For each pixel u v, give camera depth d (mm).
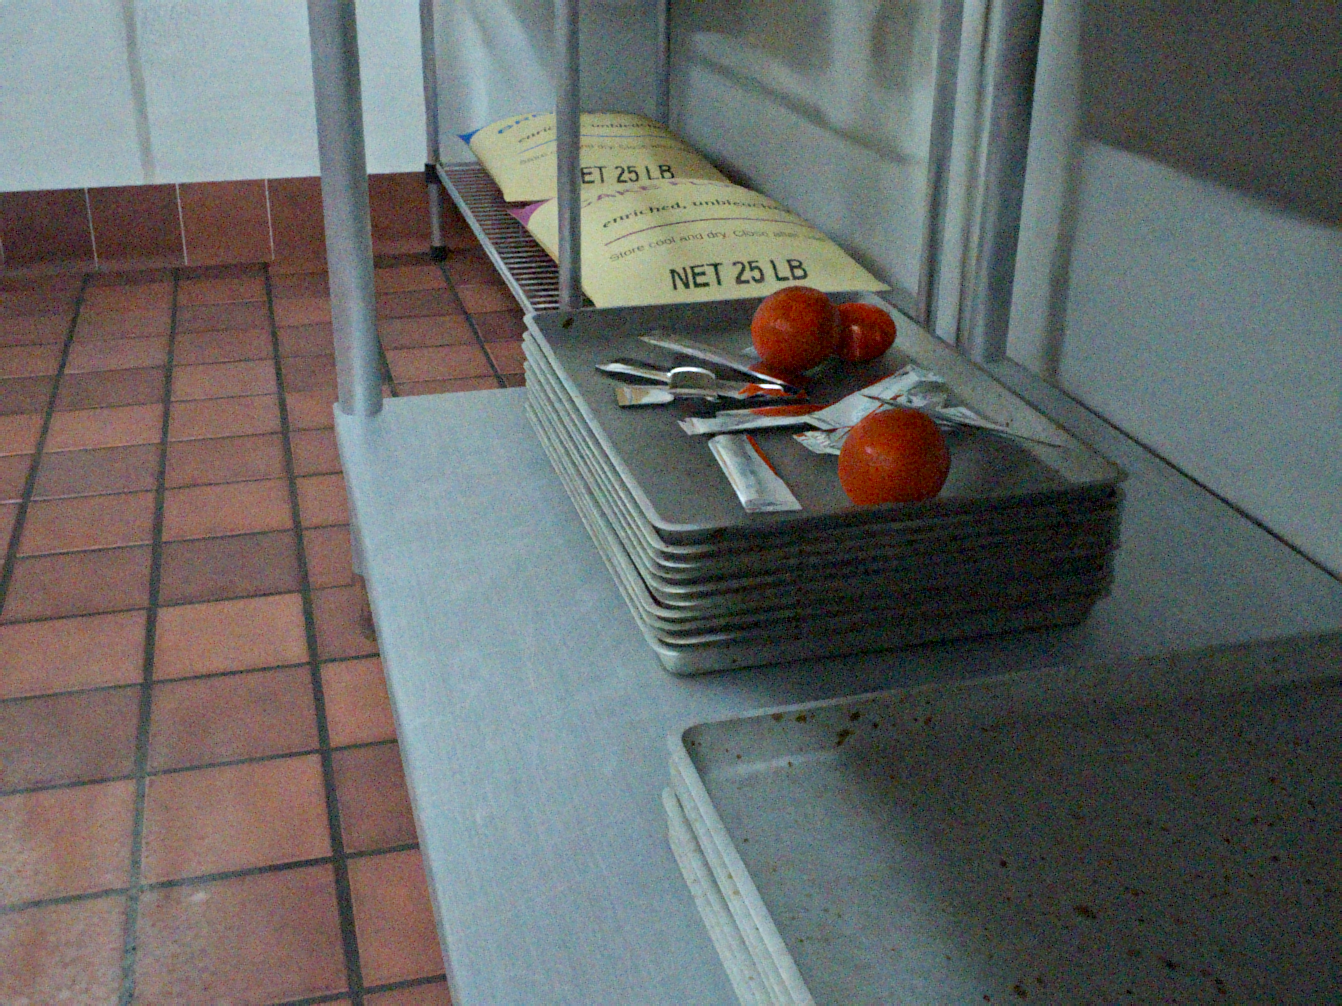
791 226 1868
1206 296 1319
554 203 2022
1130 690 827
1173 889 686
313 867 1168
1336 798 752
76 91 2564
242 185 2695
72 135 2590
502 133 2430
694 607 942
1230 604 1070
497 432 1354
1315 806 745
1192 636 1027
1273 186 1217
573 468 1146
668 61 2730
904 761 778
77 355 2266
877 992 624
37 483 1831
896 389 1173
